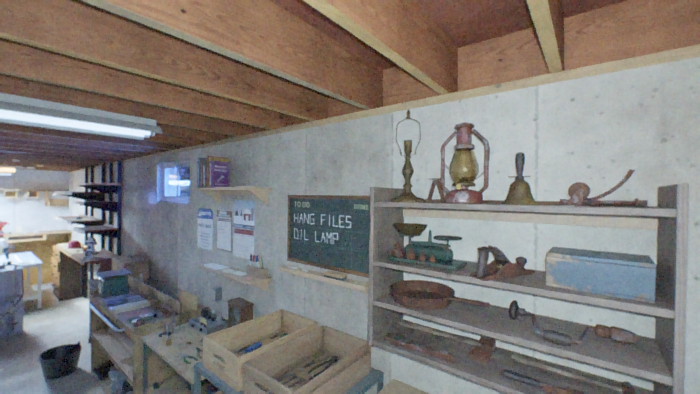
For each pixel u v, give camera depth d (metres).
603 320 0.980
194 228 2.753
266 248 2.089
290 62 1.130
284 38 1.106
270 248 2.061
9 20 0.839
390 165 1.481
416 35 1.053
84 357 3.354
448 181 1.303
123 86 1.387
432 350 1.103
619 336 0.863
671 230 0.742
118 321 2.318
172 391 2.050
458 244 1.275
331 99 1.864
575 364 1.024
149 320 2.303
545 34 0.820
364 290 1.472
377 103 1.592
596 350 0.831
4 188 5.618
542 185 1.089
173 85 1.556
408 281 1.350
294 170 1.914
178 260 2.962
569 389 0.881
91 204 3.813
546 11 0.717
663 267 0.815
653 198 0.908
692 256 0.856
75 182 5.938
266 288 2.066
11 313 3.754
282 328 1.898
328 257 1.723
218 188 2.120
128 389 2.461
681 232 0.693
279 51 1.089
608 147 0.975
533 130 1.107
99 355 2.918
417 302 1.114
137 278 3.283
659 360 0.777
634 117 0.936
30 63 1.148
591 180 1.002
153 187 3.374
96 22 0.993
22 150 3.304
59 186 6.229
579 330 0.957
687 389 0.859
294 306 1.908
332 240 1.705
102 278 2.735
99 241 4.792
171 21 0.806
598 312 0.988
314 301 1.799
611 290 0.803
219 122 2.172
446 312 1.104
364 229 1.568
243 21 0.975
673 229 0.724
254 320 1.751
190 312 2.412
